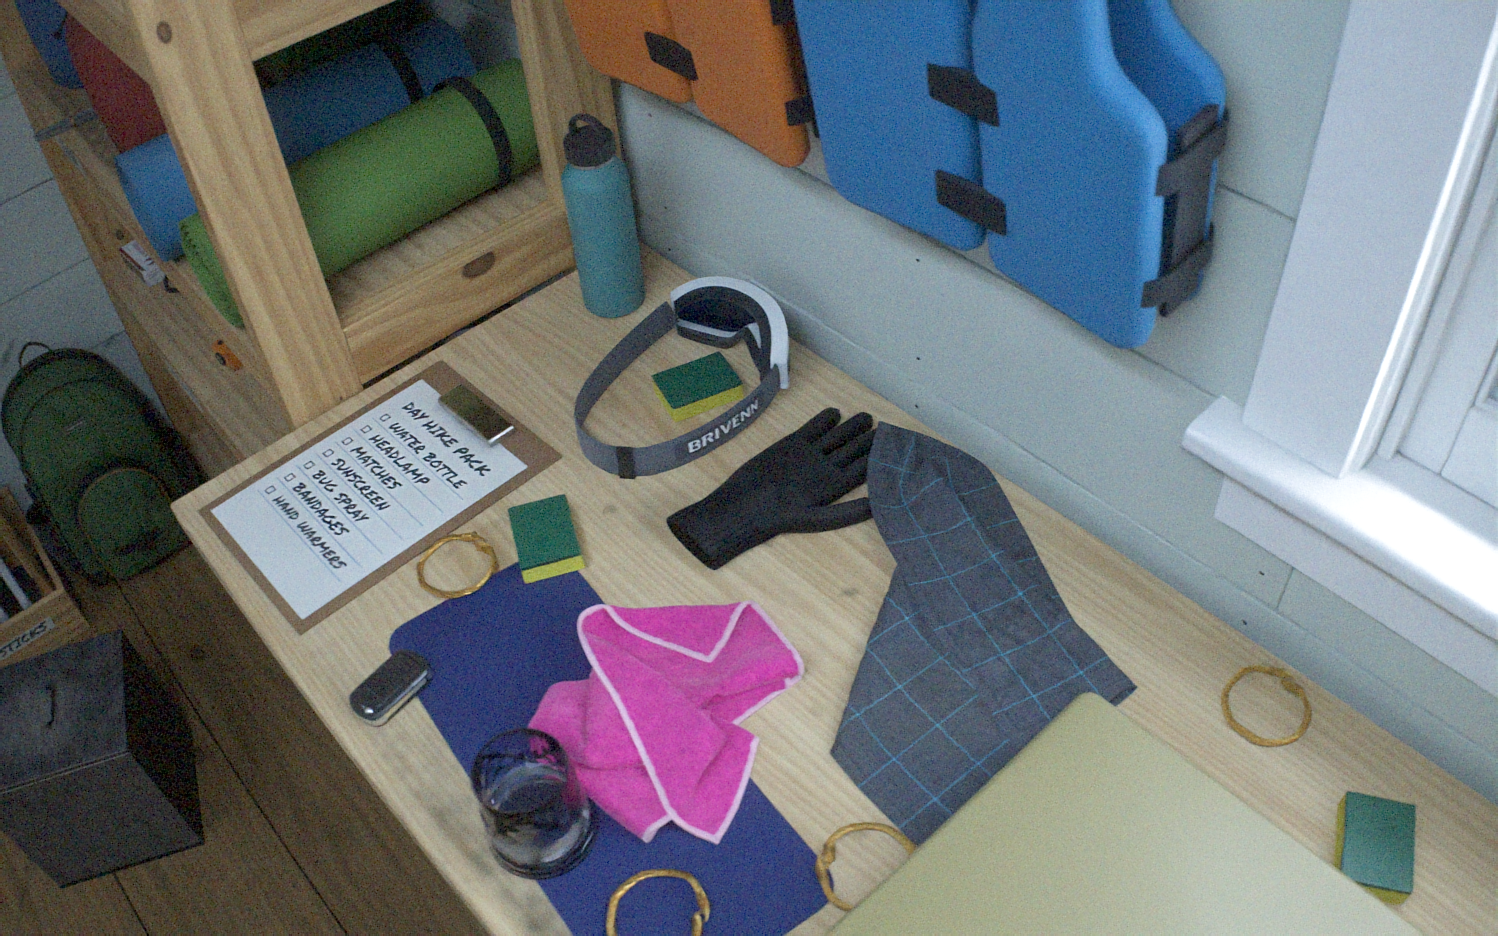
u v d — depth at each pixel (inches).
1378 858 33.85
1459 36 25.27
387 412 51.30
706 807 37.56
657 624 42.48
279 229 46.04
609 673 40.02
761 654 40.78
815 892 35.45
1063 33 28.48
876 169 38.71
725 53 40.79
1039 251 35.29
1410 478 34.79
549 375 52.65
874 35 34.18
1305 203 30.94
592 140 49.85
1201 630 41.40
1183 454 40.40
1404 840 34.18
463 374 53.02
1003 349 44.73
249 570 45.37
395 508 47.30
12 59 73.00
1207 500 40.62
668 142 54.55
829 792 37.90
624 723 38.66
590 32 46.99
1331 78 29.15
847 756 38.53
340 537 46.35
